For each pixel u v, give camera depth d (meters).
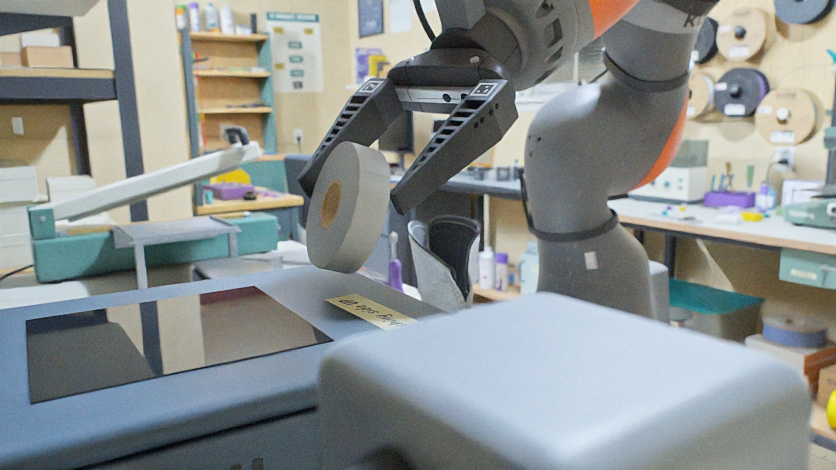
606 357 0.117
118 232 1.133
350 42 5.539
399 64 0.467
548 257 1.024
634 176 0.983
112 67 2.003
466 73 0.430
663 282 1.108
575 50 0.502
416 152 4.889
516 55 0.461
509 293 3.463
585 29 0.490
